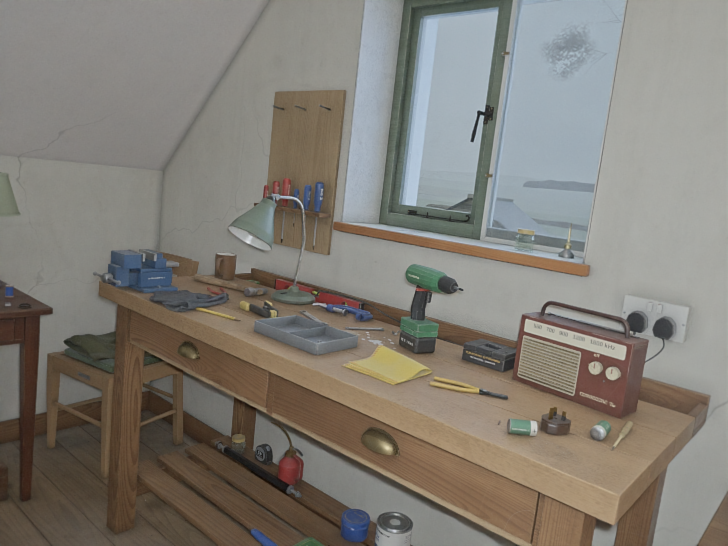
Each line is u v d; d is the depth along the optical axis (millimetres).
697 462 1403
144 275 1868
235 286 2036
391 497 2028
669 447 1094
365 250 2065
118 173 2750
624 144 1485
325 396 1271
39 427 2670
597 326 1285
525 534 1023
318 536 1817
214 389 2696
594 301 1549
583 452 1010
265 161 2401
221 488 2028
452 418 1098
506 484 1044
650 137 1445
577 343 1257
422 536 1947
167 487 1997
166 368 2554
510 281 1705
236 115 2515
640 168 1462
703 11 1360
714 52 1349
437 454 1139
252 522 1852
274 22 2334
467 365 1451
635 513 1390
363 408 1199
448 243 1813
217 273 2172
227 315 1651
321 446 2247
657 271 1445
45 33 2025
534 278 1656
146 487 2110
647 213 1455
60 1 1955
